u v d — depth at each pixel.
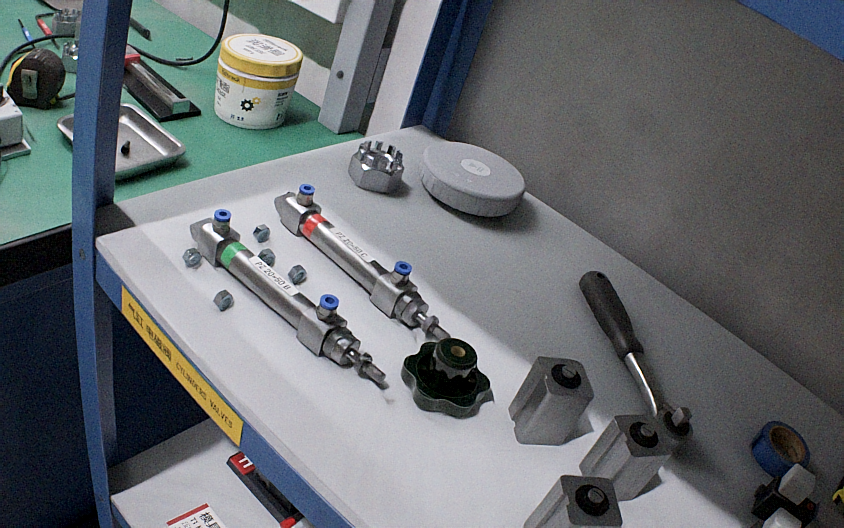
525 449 0.436
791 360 0.616
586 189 0.726
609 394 0.505
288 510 0.738
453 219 0.653
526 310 0.565
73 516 0.971
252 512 0.740
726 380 0.562
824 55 0.516
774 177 0.584
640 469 0.393
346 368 0.453
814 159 0.551
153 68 0.887
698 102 0.615
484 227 0.657
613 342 0.548
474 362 0.439
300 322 0.451
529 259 0.633
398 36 0.830
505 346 0.519
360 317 0.500
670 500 0.427
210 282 0.483
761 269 0.617
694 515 0.419
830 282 0.570
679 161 0.646
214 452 0.794
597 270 0.653
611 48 0.658
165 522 0.689
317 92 0.950
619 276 0.656
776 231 0.597
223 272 0.496
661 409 0.480
